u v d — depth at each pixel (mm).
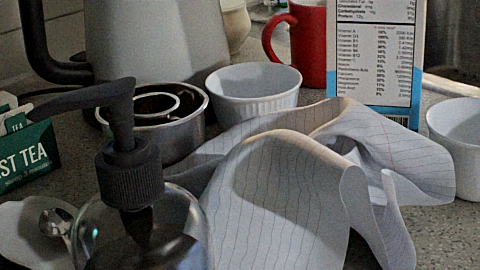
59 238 453
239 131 508
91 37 623
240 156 401
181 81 618
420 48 513
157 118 521
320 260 397
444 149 455
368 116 464
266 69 620
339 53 533
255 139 401
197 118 524
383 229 466
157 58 604
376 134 453
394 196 403
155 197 285
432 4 1169
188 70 618
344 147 486
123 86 268
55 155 574
